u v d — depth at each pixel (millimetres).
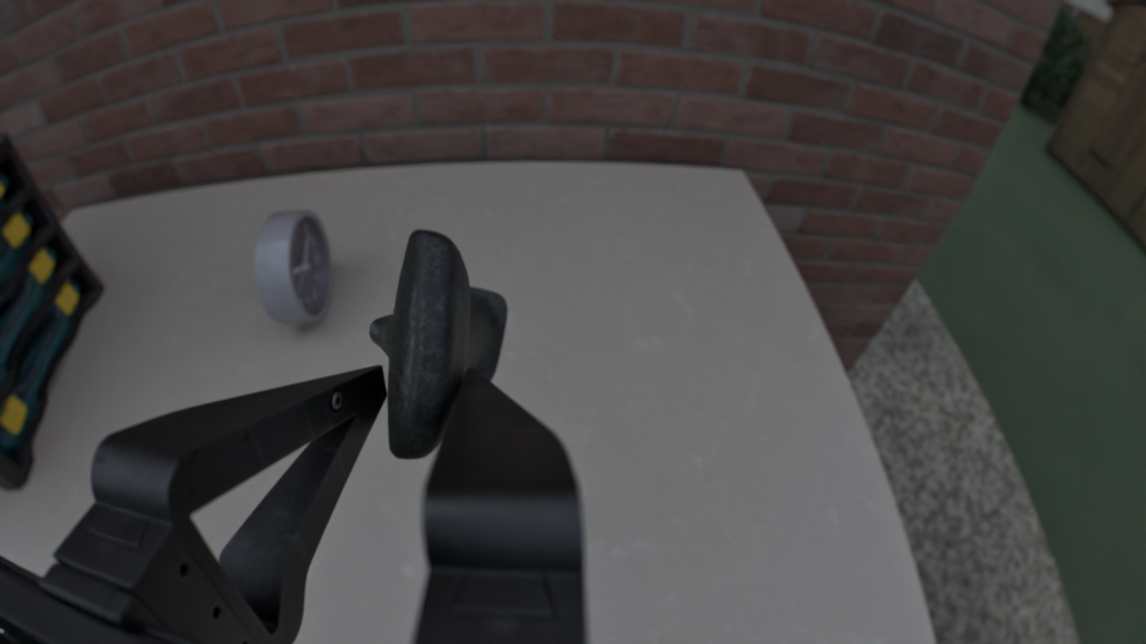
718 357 533
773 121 796
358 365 506
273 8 586
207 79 656
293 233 458
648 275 615
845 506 416
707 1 632
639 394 498
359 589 354
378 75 707
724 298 595
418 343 98
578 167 781
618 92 758
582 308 573
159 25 555
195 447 59
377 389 125
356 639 326
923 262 1070
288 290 455
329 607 340
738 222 704
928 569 1065
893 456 1312
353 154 817
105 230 669
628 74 733
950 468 1275
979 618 946
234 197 720
